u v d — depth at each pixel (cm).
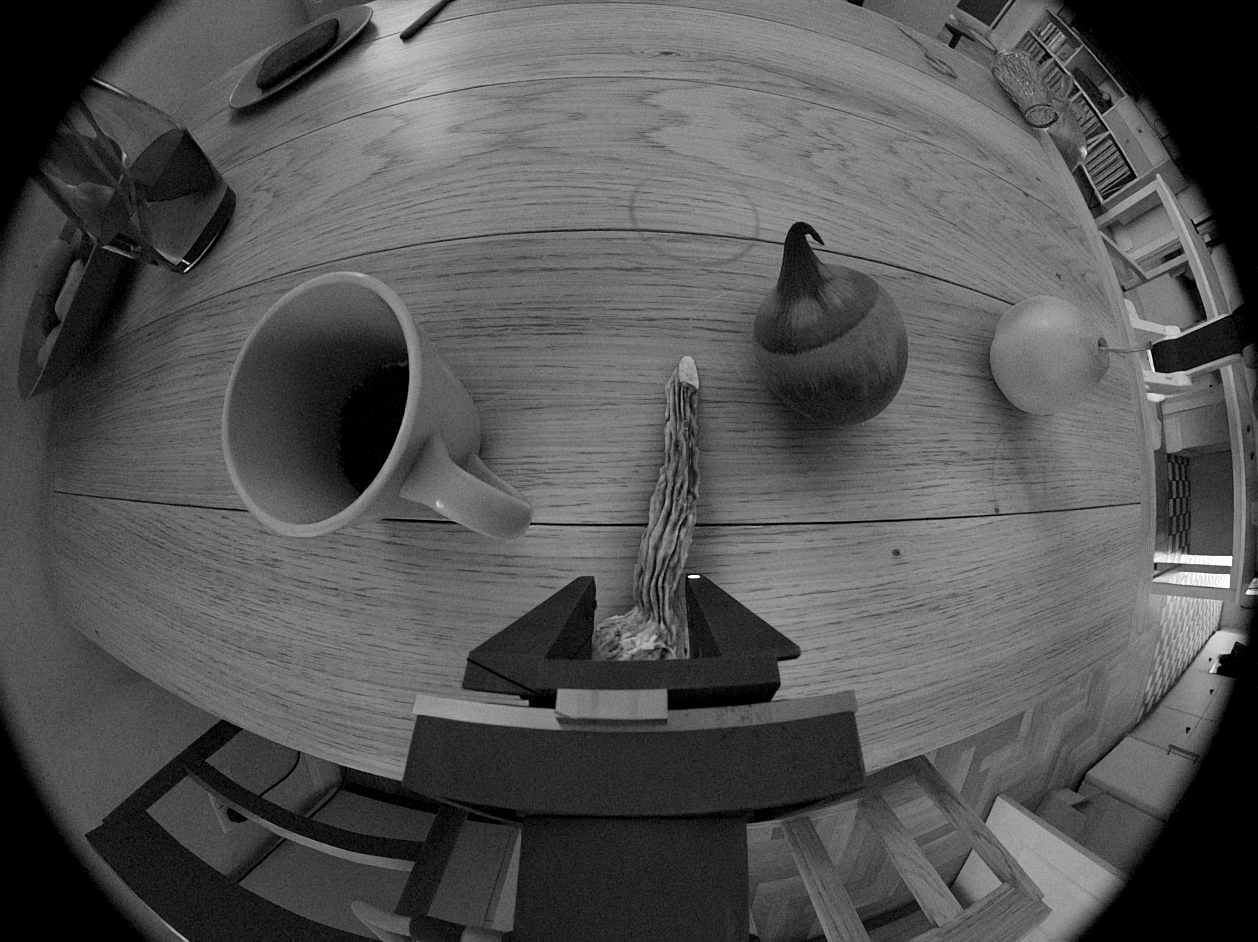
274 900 36.4
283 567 20.5
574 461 20.9
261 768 61.3
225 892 14.5
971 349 21.5
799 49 23.5
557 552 20.6
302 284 11.3
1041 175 23.3
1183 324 105.1
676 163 22.2
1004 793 87.8
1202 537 81.2
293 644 20.2
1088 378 13.3
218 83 24.7
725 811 6.7
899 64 23.9
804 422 21.1
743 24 23.7
